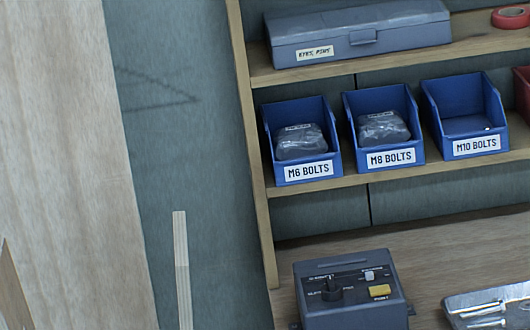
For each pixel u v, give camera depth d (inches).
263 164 87.15
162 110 88.60
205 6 86.09
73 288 86.36
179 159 90.02
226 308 94.61
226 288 94.00
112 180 84.21
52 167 83.70
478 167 91.86
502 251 87.17
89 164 83.79
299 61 81.40
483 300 80.98
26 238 85.08
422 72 88.91
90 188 84.29
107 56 81.69
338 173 83.82
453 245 88.78
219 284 93.84
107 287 86.48
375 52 81.61
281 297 85.65
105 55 81.66
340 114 89.61
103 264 85.96
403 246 89.57
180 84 88.00
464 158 84.12
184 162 90.13
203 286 93.81
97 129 83.11
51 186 84.09
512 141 85.36
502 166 91.97
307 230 92.72
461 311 80.88
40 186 84.04
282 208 91.95
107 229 85.22
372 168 83.86
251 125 82.23
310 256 90.03
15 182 83.86
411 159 83.73
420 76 89.01
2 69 81.52
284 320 83.07
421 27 81.26
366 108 88.95
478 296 80.87
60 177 83.94
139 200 90.95
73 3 80.52
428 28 81.32
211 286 93.85
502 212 92.02
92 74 81.98
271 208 91.89
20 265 85.63
